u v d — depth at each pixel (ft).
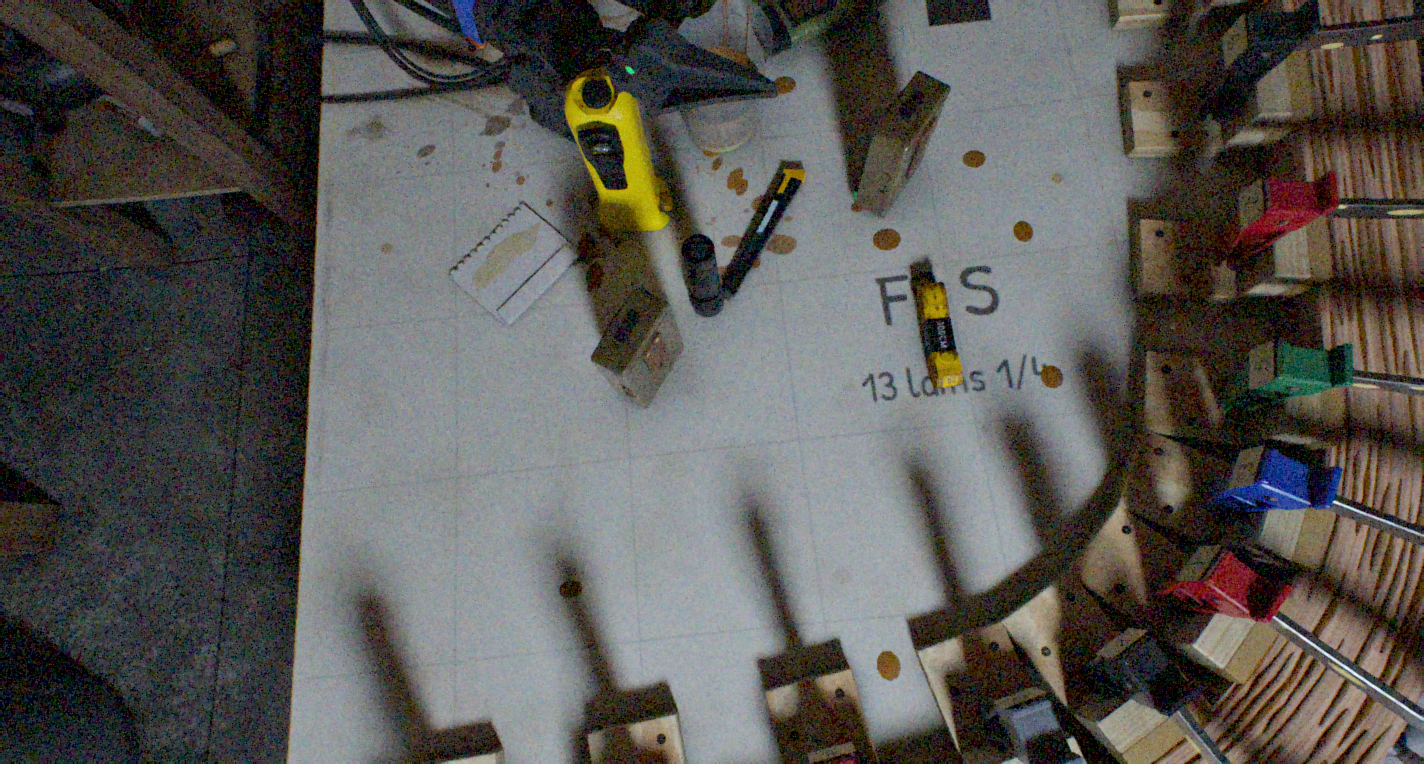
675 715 1.904
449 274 2.318
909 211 2.298
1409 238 2.020
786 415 2.149
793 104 2.416
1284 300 2.109
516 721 1.974
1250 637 1.743
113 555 4.805
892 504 2.069
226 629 4.651
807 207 2.318
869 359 2.181
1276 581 1.872
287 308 5.192
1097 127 2.338
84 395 5.095
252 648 4.613
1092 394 2.123
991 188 2.303
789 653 1.982
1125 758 1.690
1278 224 1.848
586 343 2.237
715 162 2.375
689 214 2.332
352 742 1.981
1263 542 1.795
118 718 4.462
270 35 5.583
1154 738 1.698
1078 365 2.147
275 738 4.474
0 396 5.118
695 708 1.959
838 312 2.223
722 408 2.164
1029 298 2.206
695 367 2.201
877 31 2.469
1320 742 1.725
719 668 1.981
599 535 2.086
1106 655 1.602
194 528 4.824
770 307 2.238
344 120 2.479
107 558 4.803
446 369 2.237
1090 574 1.943
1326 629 1.785
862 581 2.020
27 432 5.045
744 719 1.947
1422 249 2.010
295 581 4.705
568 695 1.983
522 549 2.087
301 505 4.828
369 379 2.241
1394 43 2.160
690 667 1.985
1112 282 2.206
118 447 4.989
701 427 2.152
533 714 1.976
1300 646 1.618
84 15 3.312
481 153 2.423
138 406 5.057
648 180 2.094
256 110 5.621
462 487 2.142
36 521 4.755
